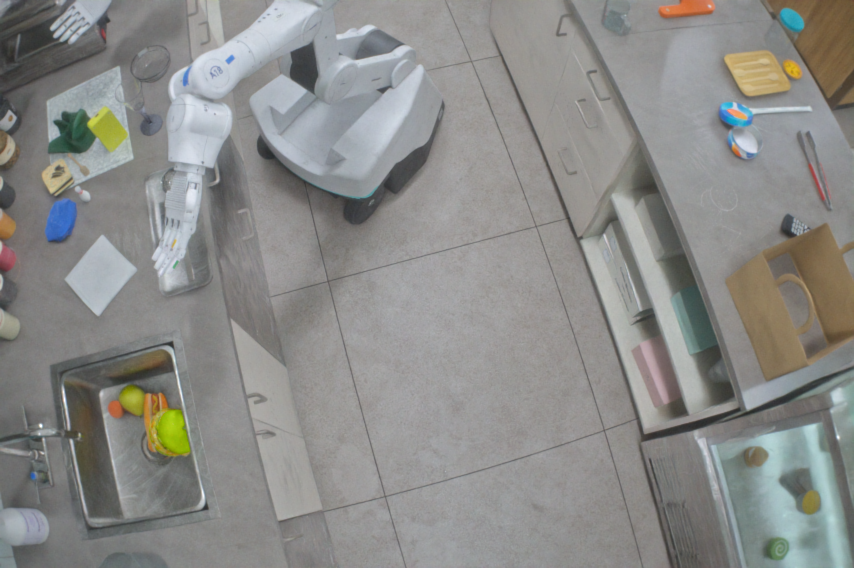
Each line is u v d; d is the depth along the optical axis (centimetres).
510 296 235.0
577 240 241.2
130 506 146.2
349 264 239.4
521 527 210.3
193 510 127.4
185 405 134.1
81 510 126.6
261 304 202.2
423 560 207.5
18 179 152.6
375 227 243.6
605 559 205.8
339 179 211.6
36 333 139.5
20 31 143.9
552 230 242.5
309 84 189.0
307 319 233.4
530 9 205.9
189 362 137.3
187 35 164.8
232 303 158.9
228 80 102.5
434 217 244.5
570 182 222.0
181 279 143.0
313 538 171.5
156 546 124.9
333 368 228.0
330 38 174.6
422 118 229.4
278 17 115.2
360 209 229.9
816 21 237.9
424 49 268.3
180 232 103.0
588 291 235.2
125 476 148.5
